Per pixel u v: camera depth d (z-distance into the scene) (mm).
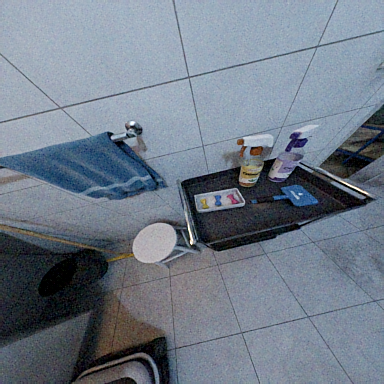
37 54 190
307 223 516
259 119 365
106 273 990
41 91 225
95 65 211
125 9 173
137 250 678
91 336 735
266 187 445
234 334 644
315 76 296
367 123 1141
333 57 271
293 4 199
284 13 205
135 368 494
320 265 790
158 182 445
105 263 1022
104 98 251
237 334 643
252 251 920
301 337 601
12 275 813
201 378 567
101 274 951
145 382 466
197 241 297
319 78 302
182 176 522
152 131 330
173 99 277
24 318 791
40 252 930
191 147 402
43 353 522
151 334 697
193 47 217
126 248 1122
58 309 866
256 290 756
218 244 603
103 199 547
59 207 531
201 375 572
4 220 530
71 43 188
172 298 799
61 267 868
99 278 946
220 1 183
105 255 1108
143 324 733
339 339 578
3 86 210
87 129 294
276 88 302
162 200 664
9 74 201
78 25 176
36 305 857
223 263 895
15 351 466
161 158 415
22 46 181
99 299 866
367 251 800
